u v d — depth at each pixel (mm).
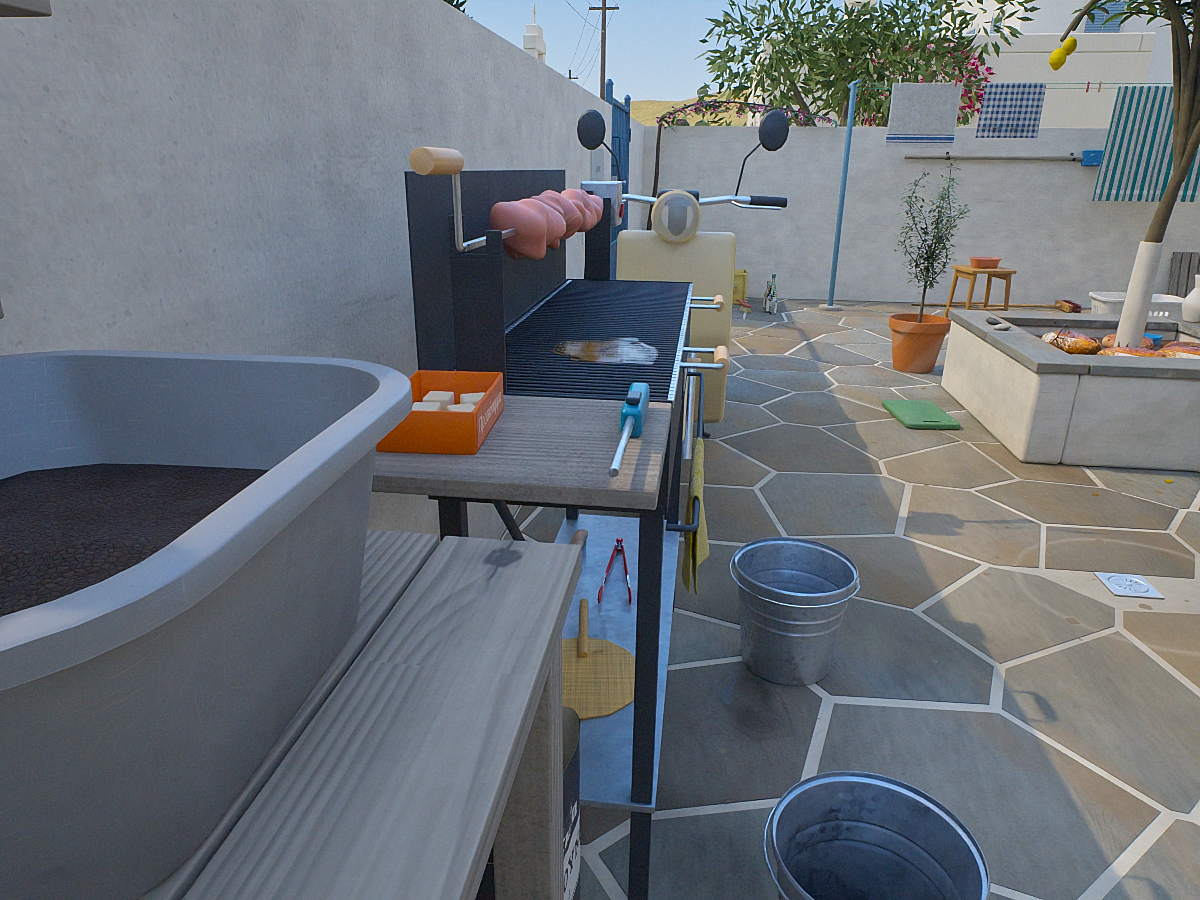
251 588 331
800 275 7082
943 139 5941
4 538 397
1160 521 2668
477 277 885
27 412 519
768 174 6834
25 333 704
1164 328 3889
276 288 1111
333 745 392
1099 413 3075
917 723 1683
